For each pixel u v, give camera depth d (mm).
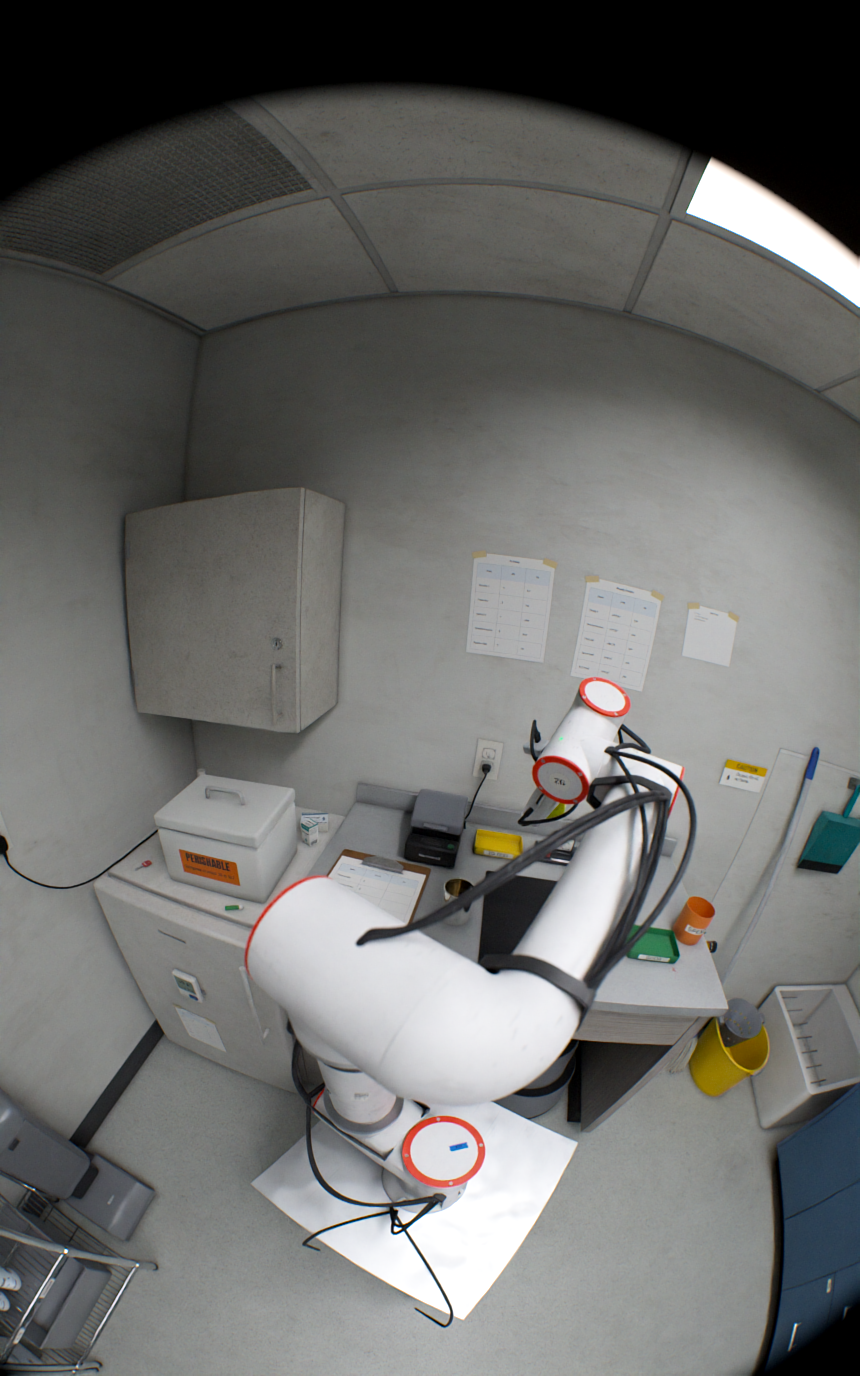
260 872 947
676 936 853
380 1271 385
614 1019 766
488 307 632
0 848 707
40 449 548
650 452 730
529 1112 1167
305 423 901
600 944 302
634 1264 597
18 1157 478
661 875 1075
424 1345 445
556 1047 249
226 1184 916
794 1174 574
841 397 340
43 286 242
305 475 973
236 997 997
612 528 853
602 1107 989
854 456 456
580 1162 1013
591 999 260
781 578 747
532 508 887
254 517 806
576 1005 268
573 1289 571
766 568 754
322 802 1413
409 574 1039
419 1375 332
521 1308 542
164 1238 680
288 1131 1134
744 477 666
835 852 941
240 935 901
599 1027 787
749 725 944
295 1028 327
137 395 717
